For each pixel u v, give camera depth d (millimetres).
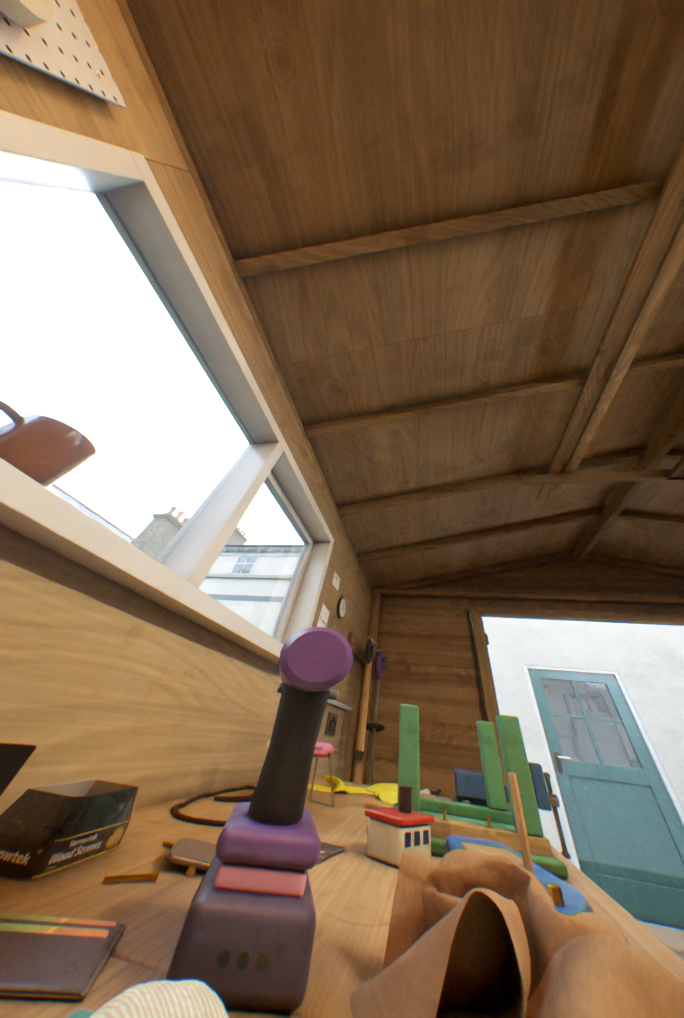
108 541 393
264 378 914
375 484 1581
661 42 655
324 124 671
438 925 158
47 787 317
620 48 653
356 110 663
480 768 1631
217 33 571
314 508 1241
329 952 211
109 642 441
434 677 2000
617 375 1154
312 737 258
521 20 609
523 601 2307
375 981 154
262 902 187
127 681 465
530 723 3336
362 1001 150
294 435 1110
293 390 1126
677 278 1028
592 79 679
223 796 569
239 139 669
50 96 398
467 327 1047
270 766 244
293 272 861
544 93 684
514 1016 141
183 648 572
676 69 686
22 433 335
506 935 170
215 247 715
